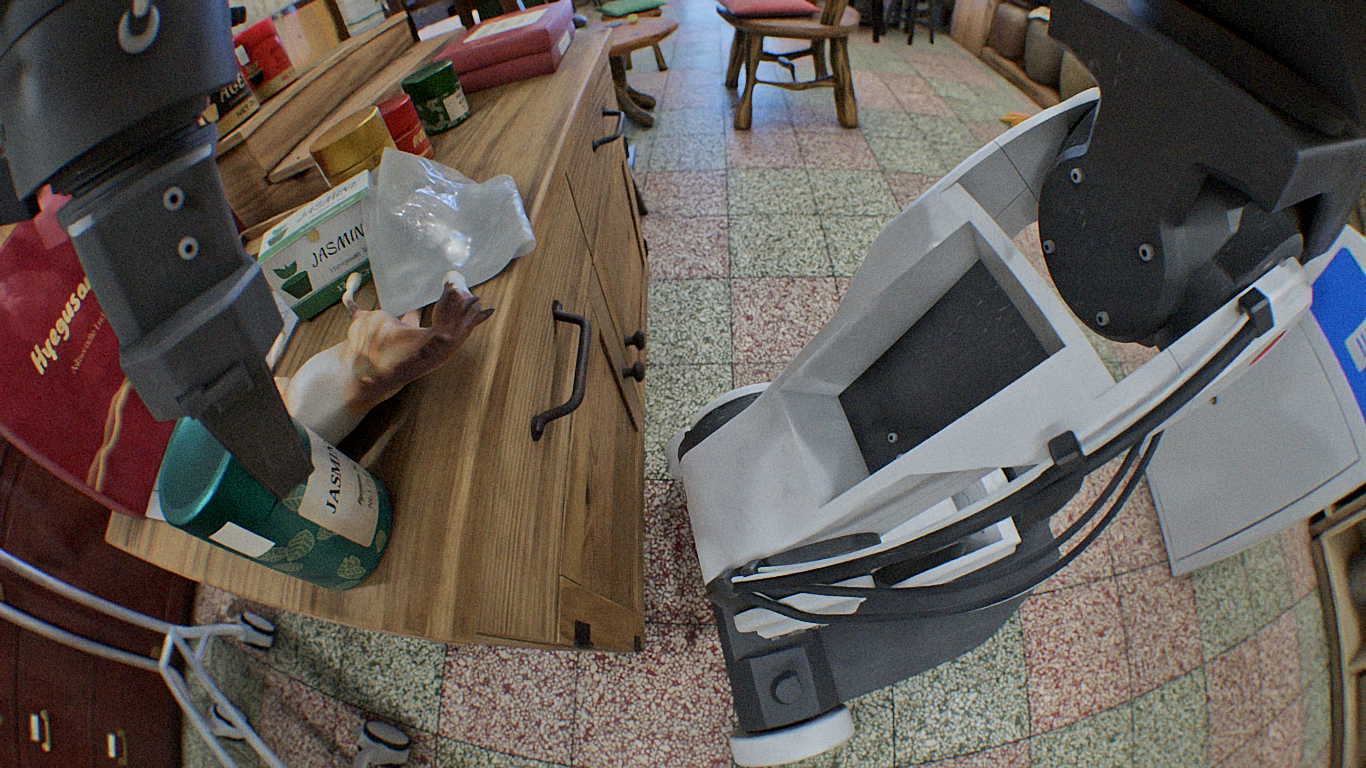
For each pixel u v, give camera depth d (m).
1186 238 0.122
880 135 1.720
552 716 0.723
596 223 0.603
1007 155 0.197
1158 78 0.090
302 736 0.649
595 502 0.534
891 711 0.685
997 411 0.176
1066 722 0.598
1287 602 0.527
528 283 0.319
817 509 0.254
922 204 0.223
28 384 0.092
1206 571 0.675
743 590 0.277
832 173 1.555
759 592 0.292
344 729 0.675
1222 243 0.108
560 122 0.429
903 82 2.087
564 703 0.737
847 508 0.236
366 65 0.495
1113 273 0.163
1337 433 0.277
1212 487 0.612
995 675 0.687
